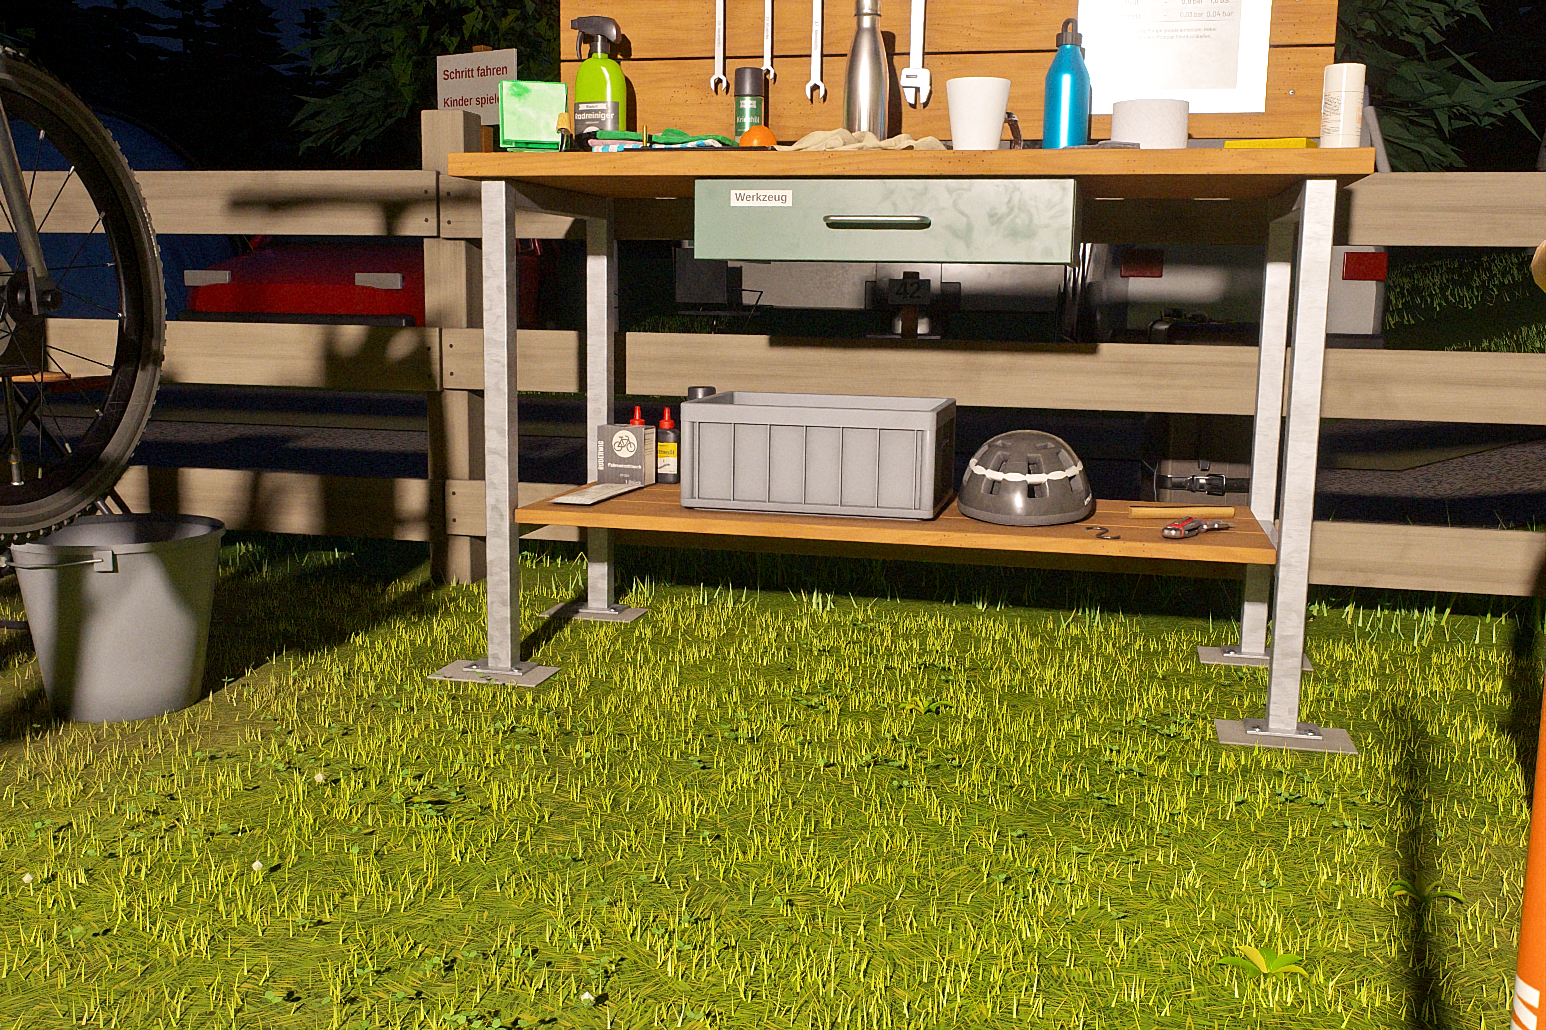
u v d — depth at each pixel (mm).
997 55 2389
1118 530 2141
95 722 1985
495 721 2021
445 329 2854
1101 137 2371
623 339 2773
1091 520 2232
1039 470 2178
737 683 2237
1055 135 2288
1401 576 2513
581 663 2341
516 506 2266
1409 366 2462
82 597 1927
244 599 2774
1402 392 2470
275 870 1496
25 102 1463
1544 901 471
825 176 2048
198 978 1261
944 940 1359
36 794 1705
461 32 22684
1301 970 1271
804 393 2484
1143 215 2525
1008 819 1675
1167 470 3109
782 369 2711
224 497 3021
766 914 1409
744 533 2172
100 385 2703
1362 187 2439
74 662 1956
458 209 2812
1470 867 1555
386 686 2188
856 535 2133
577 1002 1229
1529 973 478
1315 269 1924
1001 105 1995
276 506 2996
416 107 24024
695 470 2254
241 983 1253
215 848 1551
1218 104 2321
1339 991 1271
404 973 1276
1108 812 1703
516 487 2263
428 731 1971
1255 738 1987
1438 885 1455
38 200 3021
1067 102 2274
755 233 2074
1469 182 2401
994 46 2388
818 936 1363
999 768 1855
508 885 1468
